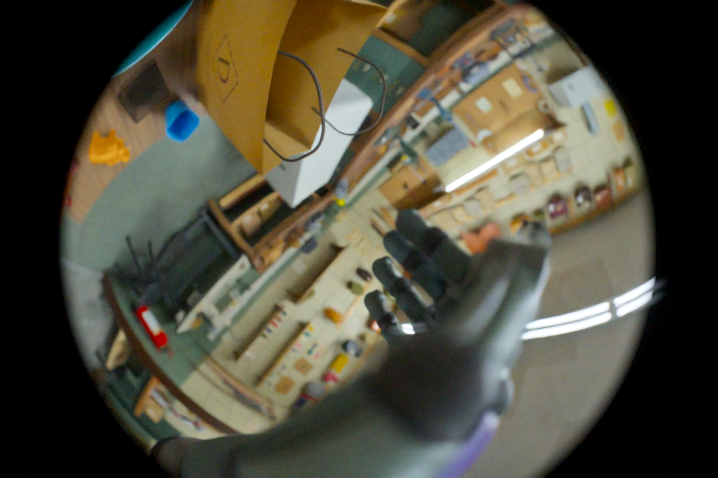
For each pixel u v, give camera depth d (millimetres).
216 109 162
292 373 1644
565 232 936
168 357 572
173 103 108
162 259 956
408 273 2970
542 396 337
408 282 90
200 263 1383
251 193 1898
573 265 707
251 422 731
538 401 335
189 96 138
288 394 1502
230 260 1708
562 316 607
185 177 820
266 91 101
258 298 1766
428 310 79
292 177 860
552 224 1038
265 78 89
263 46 59
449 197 1564
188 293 1302
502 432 356
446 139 1219
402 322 2376
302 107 215
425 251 64
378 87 876
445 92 985
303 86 181
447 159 1345
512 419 389
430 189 1803
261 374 1454
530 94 492
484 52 429
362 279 2433
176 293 1122
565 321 541
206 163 939
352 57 120
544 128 600
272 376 1451
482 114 936
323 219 2533
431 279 72
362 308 2414
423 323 76
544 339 654
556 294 773
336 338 2085
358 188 2399
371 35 550
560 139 480
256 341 1582
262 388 1382
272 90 208
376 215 2618
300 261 2171
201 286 1423
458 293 56
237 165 1326
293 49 127
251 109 128
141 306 515
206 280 1479
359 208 2722
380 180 2141
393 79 783
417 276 77
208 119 636
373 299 95
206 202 1287
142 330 457
